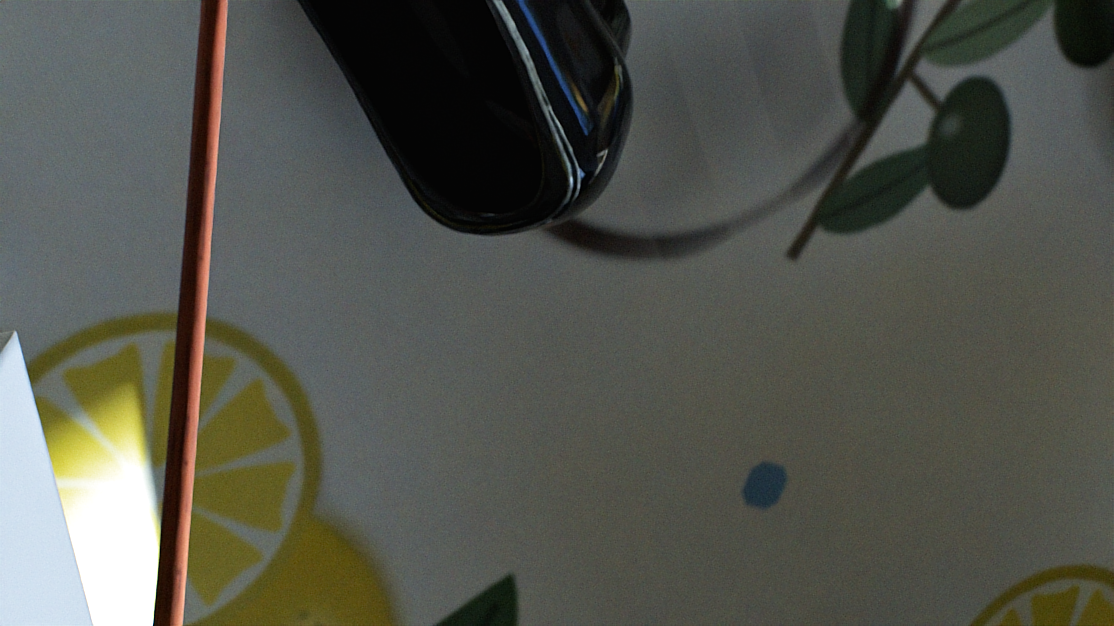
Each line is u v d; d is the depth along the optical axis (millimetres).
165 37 341
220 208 355
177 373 277
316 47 353
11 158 337
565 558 409
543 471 401
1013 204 430
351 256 368
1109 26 426
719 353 410
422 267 375
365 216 367
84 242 346
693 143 392
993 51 416
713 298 405
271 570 381
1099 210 441
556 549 408
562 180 329
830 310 418
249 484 374
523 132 361
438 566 397
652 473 412
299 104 355
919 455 441
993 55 416
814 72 399
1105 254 446
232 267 359
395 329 377
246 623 383
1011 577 464
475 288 381
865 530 441
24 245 342
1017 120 424
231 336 363
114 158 344
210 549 375
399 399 382
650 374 404
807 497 431
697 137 392
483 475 395
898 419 435
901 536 446
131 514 366
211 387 365
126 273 351
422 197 345
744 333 411
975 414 444
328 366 373
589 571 413
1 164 336
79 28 335
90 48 337
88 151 342
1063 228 438
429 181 343
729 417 416
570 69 326
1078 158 434
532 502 402
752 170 400
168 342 358
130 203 348
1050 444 456
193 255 281
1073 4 421
